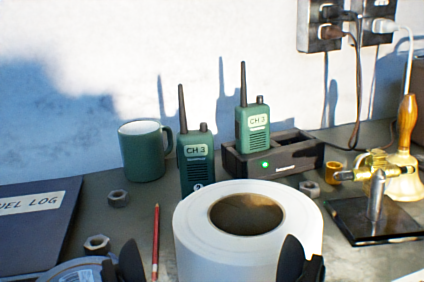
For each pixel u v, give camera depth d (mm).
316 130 910
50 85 699
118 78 731
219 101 810
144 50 728
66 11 666
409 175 589
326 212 575
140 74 741
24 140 718
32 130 716
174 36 736
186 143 582
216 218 427
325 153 765
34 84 690
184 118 581
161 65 747
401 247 491
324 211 577
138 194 661
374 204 517
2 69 667
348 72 882
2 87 676
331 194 621
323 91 879
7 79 674
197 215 399
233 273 332
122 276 240
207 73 781
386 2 791
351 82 893
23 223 556
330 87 881
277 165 669
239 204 439
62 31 674
